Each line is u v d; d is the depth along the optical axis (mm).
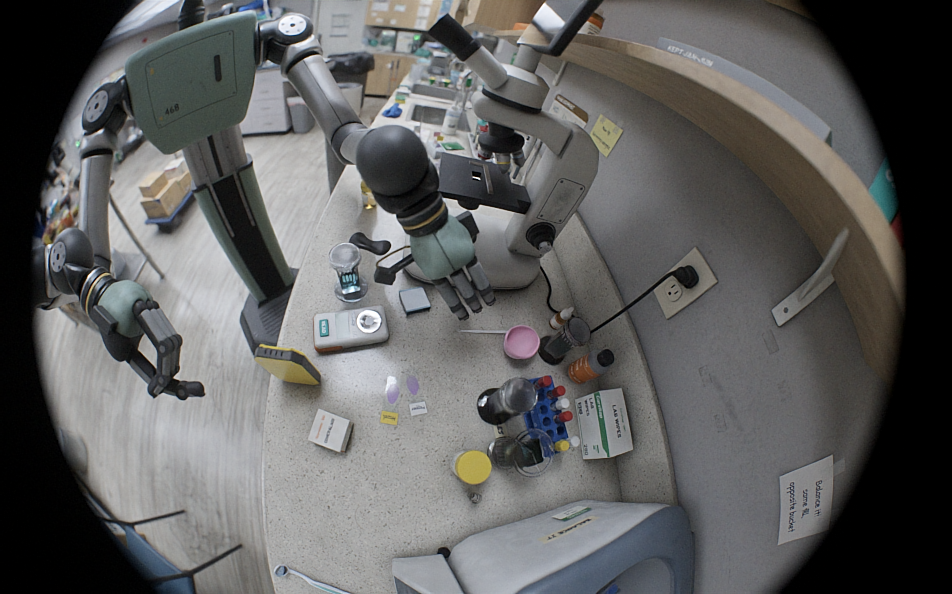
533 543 184
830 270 66
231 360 951
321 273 443
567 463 353
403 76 3374
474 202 368
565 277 621
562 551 149
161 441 489
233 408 825
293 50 293
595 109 511
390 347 403
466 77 952
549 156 370
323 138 2406
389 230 556
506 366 440
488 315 494
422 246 285
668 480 246
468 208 435
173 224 1194
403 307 454
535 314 528
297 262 1424
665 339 344
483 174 413
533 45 214
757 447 137
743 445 160
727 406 207
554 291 584
